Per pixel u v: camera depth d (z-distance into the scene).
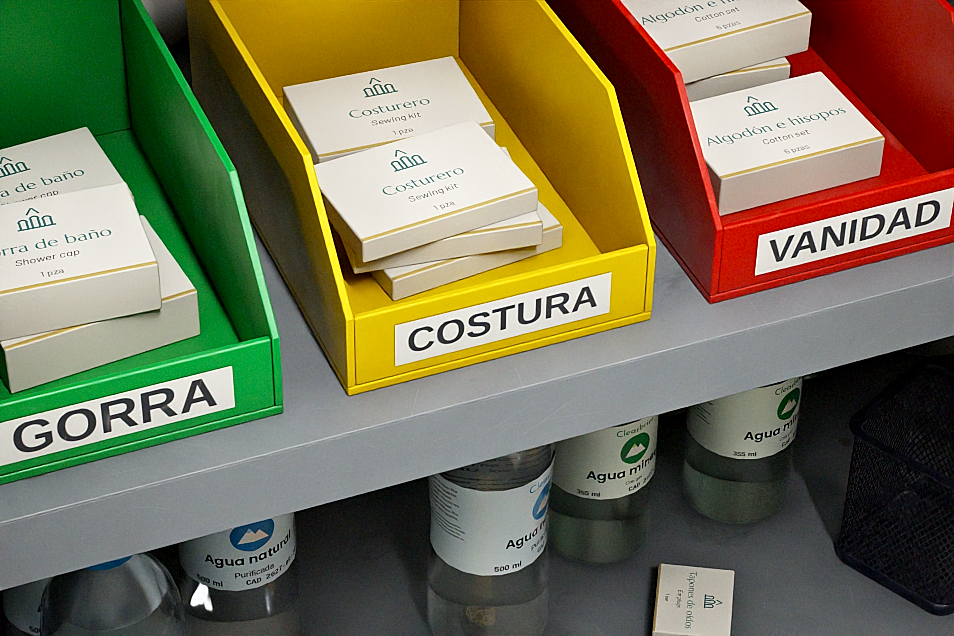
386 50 0.973
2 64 0.909
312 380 0.839
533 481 1.178
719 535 1.325
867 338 0.891
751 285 0.877
